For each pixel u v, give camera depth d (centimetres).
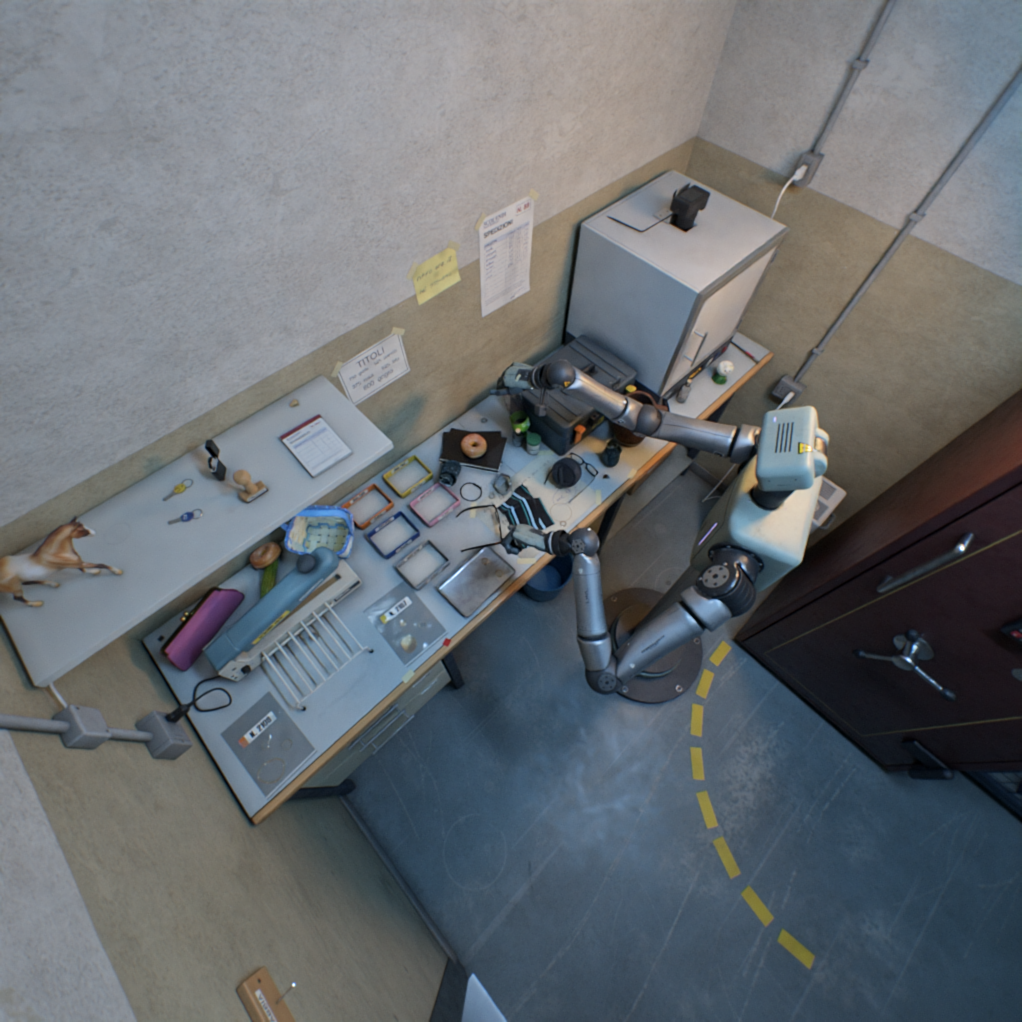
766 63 144.4
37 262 72.6
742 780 203.4
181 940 76.1
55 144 66.2
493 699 217.1
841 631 170.5
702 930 179.8
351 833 175.8
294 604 127.2
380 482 164.4
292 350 112.9
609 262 153.6
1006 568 115.8
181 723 126.1
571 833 193.5
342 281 110.4
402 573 145.7
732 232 151.4
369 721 129.0
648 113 145.6
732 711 216.4
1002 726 144.9
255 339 104.8
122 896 72.6
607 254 152.3
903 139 133.1
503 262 143.3
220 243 88.1
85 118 66.6
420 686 163.8
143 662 132.4
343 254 106.3
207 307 93.7
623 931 179.2
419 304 130.7
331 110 86.7
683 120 159.6
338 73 83.8
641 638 112.7
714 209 157.2
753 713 216.1
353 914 132.0
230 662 122.8
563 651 227.7
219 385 105.9
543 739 209.6
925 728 169.4
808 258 168.1
